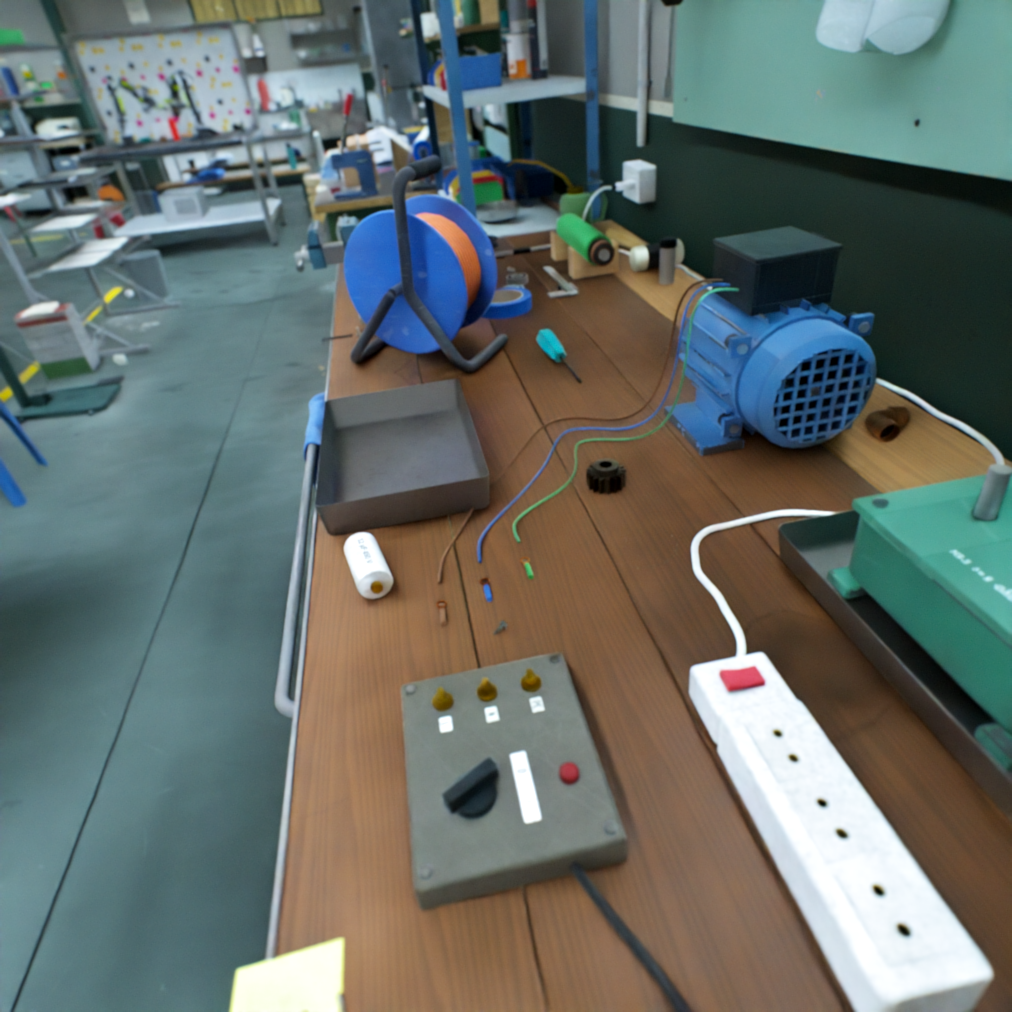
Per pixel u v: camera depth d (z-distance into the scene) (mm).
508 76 2253
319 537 753
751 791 435
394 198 953
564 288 1386
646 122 1578
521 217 2120
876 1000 335
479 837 423
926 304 849
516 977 381
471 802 435
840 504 706
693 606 604
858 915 358
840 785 416
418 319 1096
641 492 762
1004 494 551
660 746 491
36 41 8471
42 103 8784
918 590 509
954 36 707
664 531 698
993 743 454
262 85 8906
